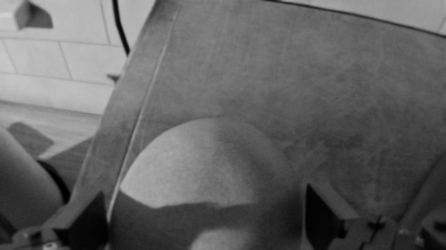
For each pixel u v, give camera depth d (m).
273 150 0.134
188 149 0.123
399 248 0.083
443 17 0.324
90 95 0.514
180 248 0.104
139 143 0.205
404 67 0.260
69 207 0.108
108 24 0.401
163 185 0.115
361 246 0.068
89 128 0.535
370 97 0.238
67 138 0.522
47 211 0.375
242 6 0.290
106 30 0.409
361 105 0.233
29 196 0.340
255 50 0.258
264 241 0.110
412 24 0.341
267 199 0.117
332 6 0.344
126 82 0.233
